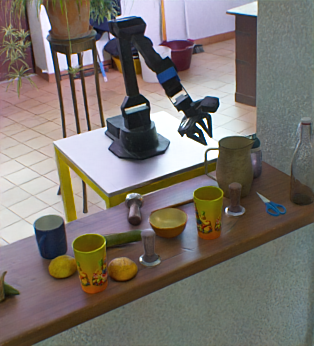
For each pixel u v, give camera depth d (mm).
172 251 1585
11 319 1389
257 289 1797
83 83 3658
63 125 3675
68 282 1497
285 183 1865
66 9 3218
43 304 1429
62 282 1499
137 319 1582
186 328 1697
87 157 2072
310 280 1920
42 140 4716
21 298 1454
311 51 1669
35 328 1358
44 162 4364
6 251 1637
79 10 3094
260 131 1984
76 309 1405
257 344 1901
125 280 1482
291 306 1920
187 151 2061
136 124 2060
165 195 1849
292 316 1943
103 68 5835
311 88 1712
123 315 1550
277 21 1754
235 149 1714
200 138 1830
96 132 2258
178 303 1641
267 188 1845
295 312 1943
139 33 1889
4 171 4279
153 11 6252
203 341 1757
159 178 1917
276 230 1661
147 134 2045
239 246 1607
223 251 1581
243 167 1742
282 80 1812
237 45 4930
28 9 5872
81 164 2027
